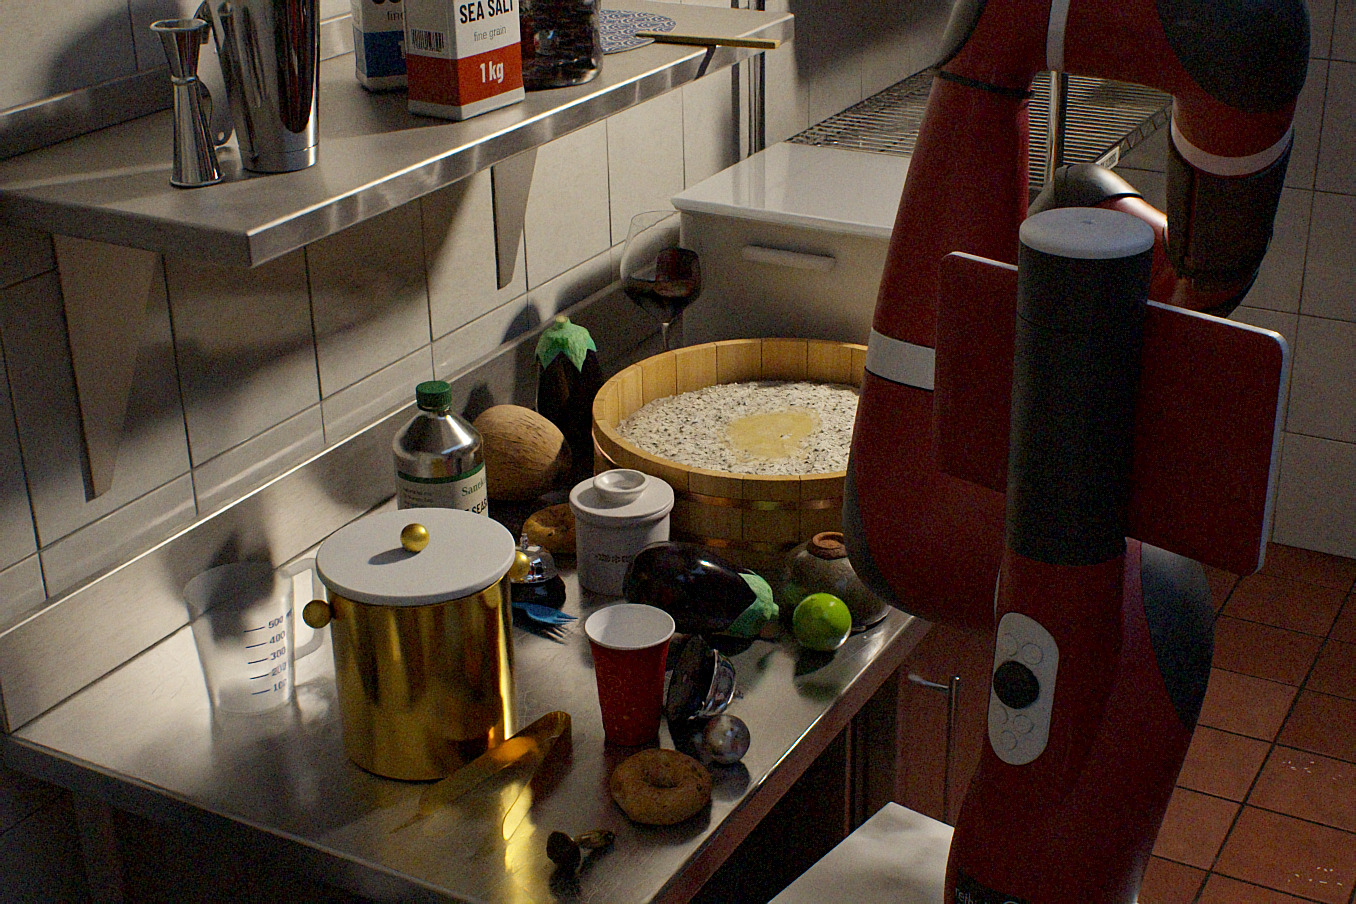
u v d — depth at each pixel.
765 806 1.647
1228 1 1.265
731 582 1.826
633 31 2.031
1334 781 3.146
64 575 1.778
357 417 2.129
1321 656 3.518
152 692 1.787
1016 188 1.368
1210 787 3.136
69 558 1.780
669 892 1.506
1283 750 3.233
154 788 1.643
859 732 2.120
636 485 1.956
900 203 1.398
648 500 1.936
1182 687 1.275
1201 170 1.421
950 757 2.105
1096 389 1.169
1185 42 1.282
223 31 1.498
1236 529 1.177
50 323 1.705
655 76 1.883
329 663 1.831
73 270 1.709
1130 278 1.144
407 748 1.626
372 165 1.566
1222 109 1.334
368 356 2.126
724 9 2.157
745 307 2.409
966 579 1.347
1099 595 1.229
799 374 2.335
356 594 1.567
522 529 2.093
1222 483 1.172
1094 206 1.681
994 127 1.343
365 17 1.771
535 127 1.712
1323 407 3.784
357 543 1.648
